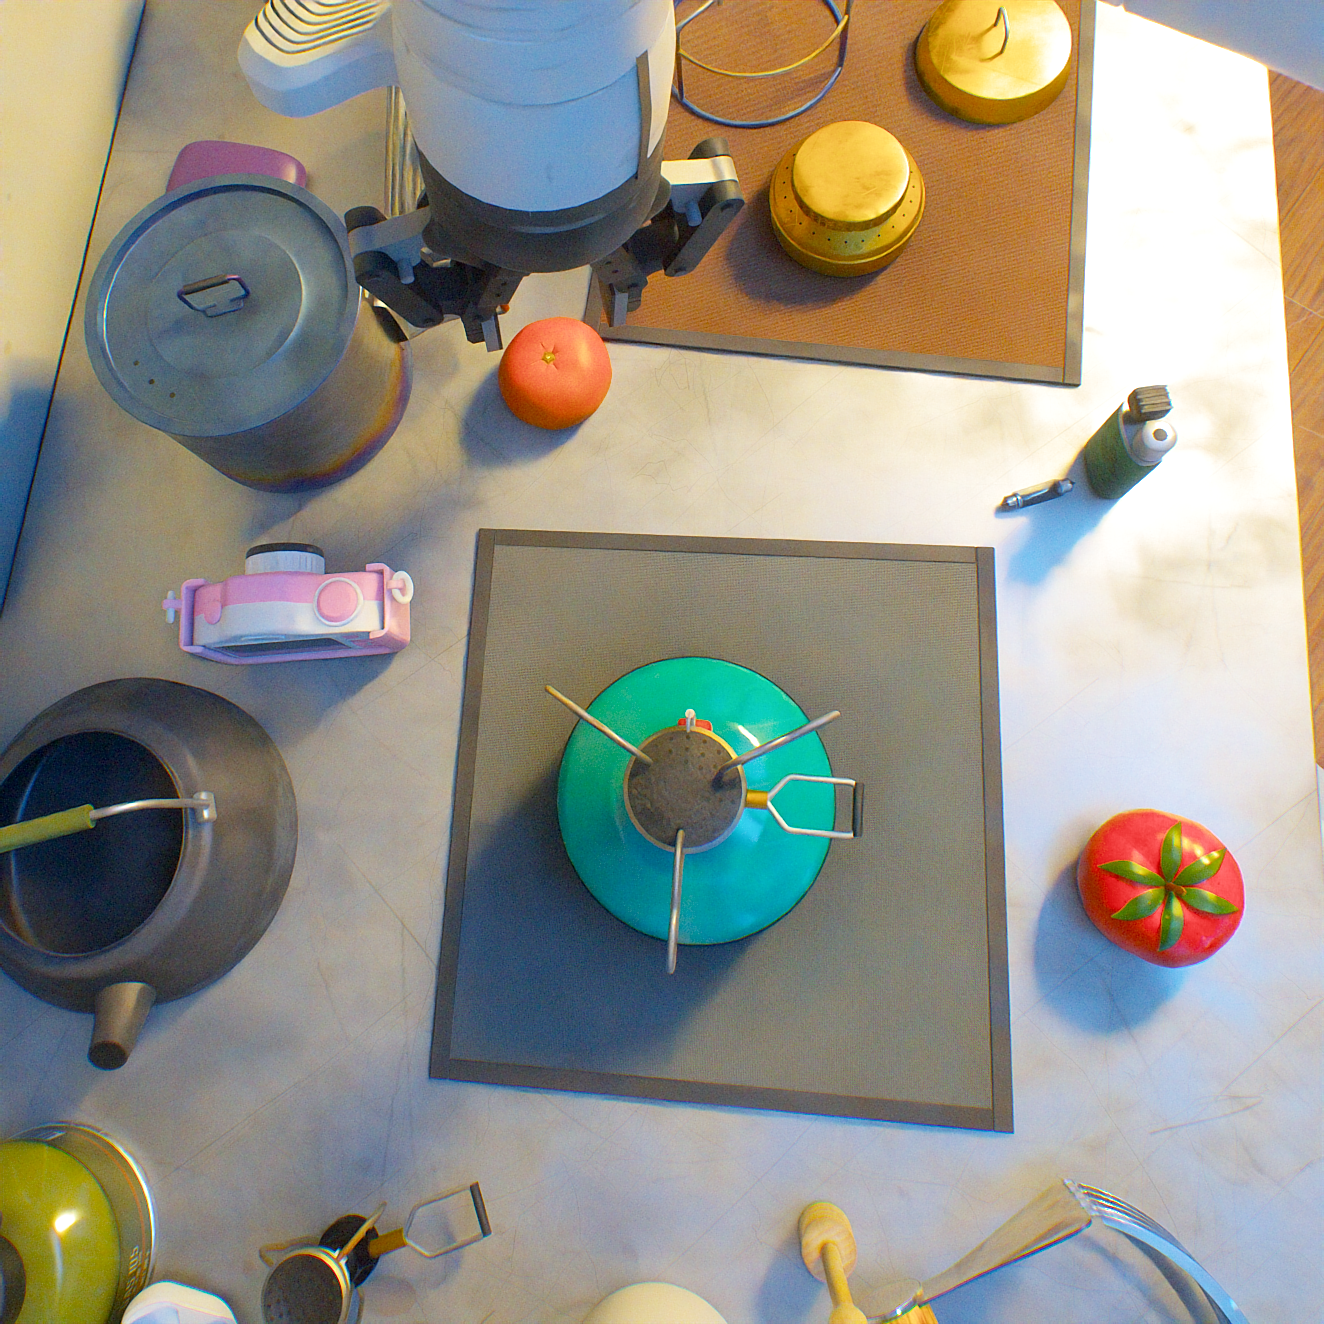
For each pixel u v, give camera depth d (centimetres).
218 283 50.9
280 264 53.2
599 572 57.1
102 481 61.6
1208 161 60.0
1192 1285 46.6
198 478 61.1
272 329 52.3
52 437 62.6
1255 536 54.5
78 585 60.1
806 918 51.7
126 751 57.3
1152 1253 47.1
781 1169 49.3
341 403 53.9
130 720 51.4
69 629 59.5
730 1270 48.5
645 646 55.9
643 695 48.3
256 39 33.9
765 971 51.3
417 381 61.3
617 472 58.7
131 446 62.0
